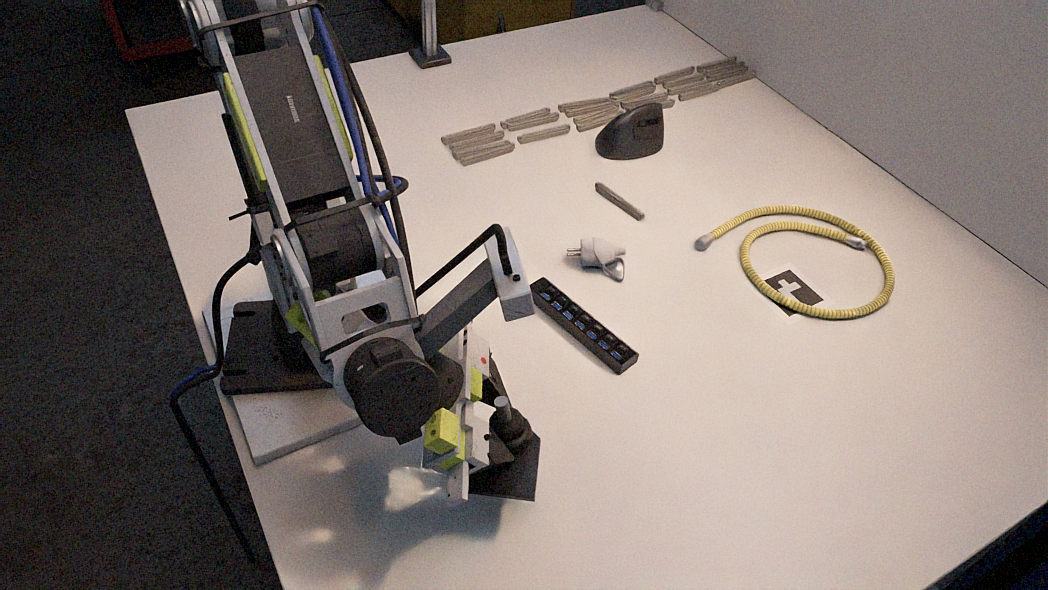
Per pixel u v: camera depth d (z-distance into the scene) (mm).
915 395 852
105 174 2256
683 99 1266
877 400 843
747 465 771
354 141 541
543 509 721
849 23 1137
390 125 1160
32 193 2173
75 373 1739
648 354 868
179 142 1094
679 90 1280
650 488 745
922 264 1014
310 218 523
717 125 1224
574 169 1112
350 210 551
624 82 1300
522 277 556
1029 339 927
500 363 844
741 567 693
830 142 1211
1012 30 931
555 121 1198
